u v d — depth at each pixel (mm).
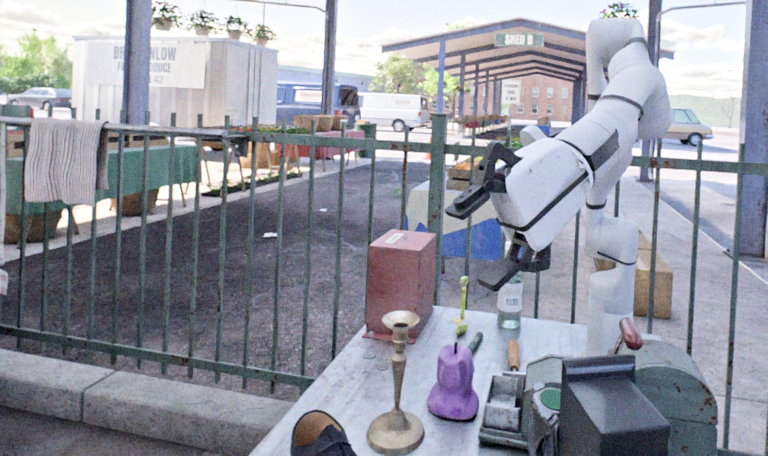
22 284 2035
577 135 546
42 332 2005
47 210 2004
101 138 1788
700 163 1482
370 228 1711
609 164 549
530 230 496
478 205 460
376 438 761
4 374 1961
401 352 782
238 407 1812
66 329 1987
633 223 959
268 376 1791
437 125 1632
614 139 553
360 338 1108
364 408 853
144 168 1902
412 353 1051
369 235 1712
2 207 1878
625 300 945
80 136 1737
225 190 1832
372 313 1132
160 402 1821
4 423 1849
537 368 821
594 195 955
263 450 740
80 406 1883
